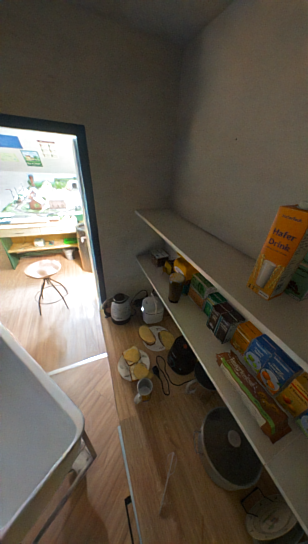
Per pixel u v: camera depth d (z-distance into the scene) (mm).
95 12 678
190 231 876
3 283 2871
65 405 779
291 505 403
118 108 860
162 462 757
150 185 1115
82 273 3269
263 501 676
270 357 570
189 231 875
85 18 682
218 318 732
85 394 1643
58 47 692
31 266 2238
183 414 906
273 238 415
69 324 2290
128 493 1180
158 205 1207
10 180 5500
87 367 1850
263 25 513
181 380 1045
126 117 890
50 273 2158
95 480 1216
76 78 754
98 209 1065
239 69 602
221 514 656
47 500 760
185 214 1055
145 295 1616
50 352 1957
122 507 1131
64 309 2499
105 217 1106
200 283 862
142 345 1220
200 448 761
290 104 484
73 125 821
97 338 2148
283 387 570
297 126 478
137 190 1099
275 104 518
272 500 664
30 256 3640
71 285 2955
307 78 443
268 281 447
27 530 720
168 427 857
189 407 933
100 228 1129
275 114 522
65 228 3162
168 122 975
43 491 656
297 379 507
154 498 676
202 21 677
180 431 848
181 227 918
